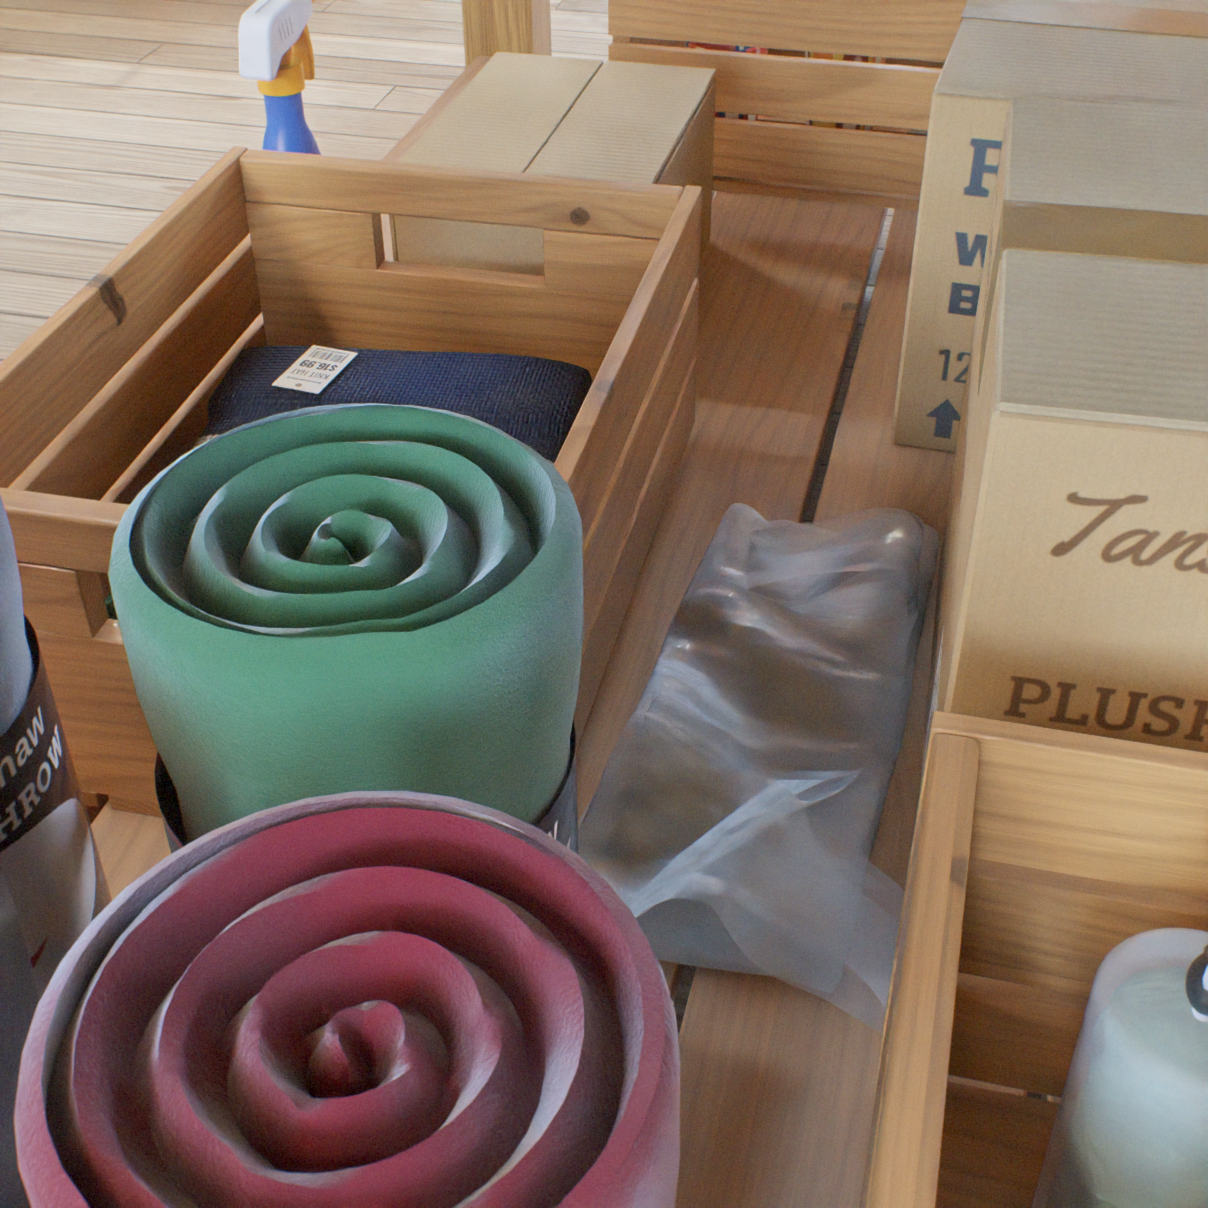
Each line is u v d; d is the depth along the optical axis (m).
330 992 0.352
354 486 0.500
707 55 1.312
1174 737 0.629
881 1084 0.523
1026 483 0.575
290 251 1.028
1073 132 0.752
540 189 0.961
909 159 1.319
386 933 0.355
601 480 0.775
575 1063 0.323
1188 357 0.583
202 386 1.003
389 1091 0.324
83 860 0.607
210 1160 0.312
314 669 0.426
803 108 1.317
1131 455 0.560
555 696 0.478
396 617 0.453
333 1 2.288
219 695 0.436
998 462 0.573
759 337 1.179
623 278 0.984
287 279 1.041
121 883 0.760
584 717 0.815
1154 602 0.594
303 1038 0.348
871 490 1.018
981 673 0.631
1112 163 0.723
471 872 0.377
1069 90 0.907
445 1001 0.349
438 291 1.020
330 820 0.377
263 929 0.358
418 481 0.511
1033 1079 0.639
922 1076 0.434
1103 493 0.571
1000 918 0.591
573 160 1.081
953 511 0.824
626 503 0.849
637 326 0.816
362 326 1.049
